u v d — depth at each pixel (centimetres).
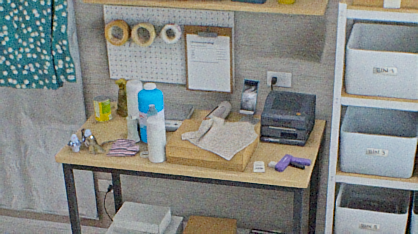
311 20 342.4
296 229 329.6
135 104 359.8
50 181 422.7
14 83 379.2
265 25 348.9
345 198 378.9
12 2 357.7
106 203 423.9
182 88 375.8
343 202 379.3
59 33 360.0
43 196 430.1
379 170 331.6
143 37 364.5
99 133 356.3
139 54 369.7
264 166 324.9
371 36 334.6
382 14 296.0
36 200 431.4
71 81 372.4
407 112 349.1
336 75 313.3
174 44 362.6
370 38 335.1
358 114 355.6
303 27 345.0
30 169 421.2
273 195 395.0
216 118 335.9
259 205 400.2
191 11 351.9
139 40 360.0
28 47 367.7
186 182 403.8
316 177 373.7
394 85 309.7
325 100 360.8
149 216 383.8
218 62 359.3
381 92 312.7
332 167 335.7
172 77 371.8
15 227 447.6
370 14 297.2
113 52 372.5
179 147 324.3
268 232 394.3
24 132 409.3
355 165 333.3
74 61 379.8
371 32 333.7
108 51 372.9
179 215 416.0
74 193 350.7
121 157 335.8
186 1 334.4
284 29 347.7
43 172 421.7
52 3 354.9
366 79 311.3
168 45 363.6
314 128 355.4
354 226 348.4
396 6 294.0
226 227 389.6
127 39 360.7
